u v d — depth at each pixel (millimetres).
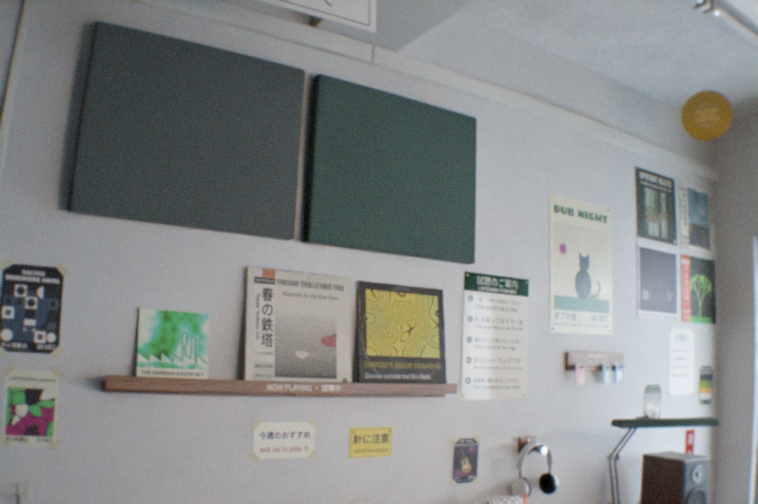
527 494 2041
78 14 1550
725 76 2485
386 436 1923
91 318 1523
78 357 1499
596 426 2410
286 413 1767
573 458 2332
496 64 2287
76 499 1463
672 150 2838
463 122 2113
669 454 2391
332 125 1856
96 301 1533
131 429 1549
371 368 1876
